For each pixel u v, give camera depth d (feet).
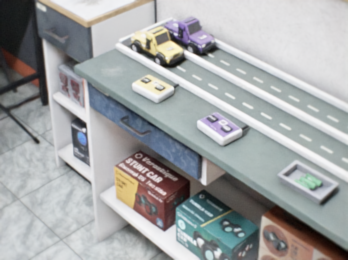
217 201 7.686
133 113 7.176
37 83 12.095
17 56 12.356
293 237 6.297
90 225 9.169
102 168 8.404
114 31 8.407
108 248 8.809
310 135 6.457
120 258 8.661
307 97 7.018
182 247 7.765
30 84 12.225
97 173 8.372
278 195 5.736
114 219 8.938
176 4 8.423
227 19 7.823
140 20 8.660
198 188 8.631
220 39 8.035
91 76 7.383
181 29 7.792
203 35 7.794
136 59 7.652
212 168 6.712
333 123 6.624
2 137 10.866
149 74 7.413
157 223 8.003
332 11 6.642
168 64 7.464
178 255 7.660
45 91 11.504
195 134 6.476
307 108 6.846
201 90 7.016
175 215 8.016
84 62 7.641
